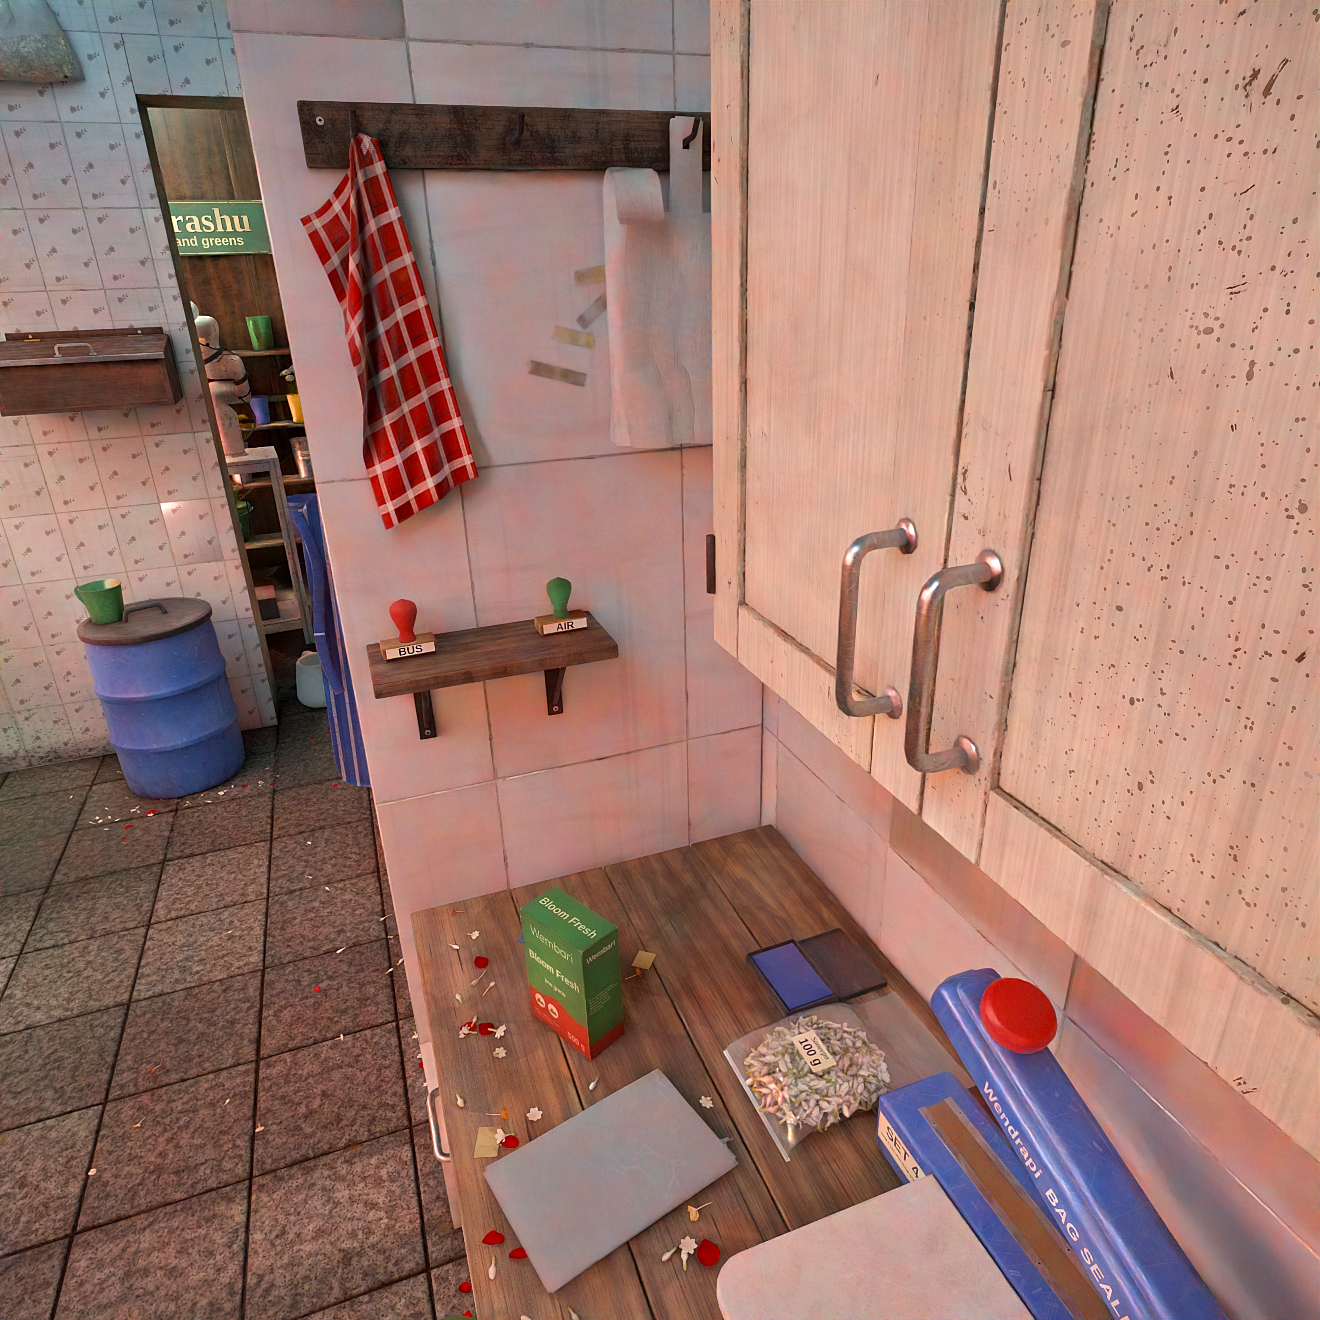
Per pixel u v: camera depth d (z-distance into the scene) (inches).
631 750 52.97
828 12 18.73
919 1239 29.31
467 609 46.19
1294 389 11.02
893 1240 29.31
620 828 54.80
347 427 40.99
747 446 25.82
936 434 17.31
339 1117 71.32
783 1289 28.00
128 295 109.33
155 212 107.27
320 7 35.04
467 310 40.94
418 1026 54.93
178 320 112.08
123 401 105.62
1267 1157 26.23
